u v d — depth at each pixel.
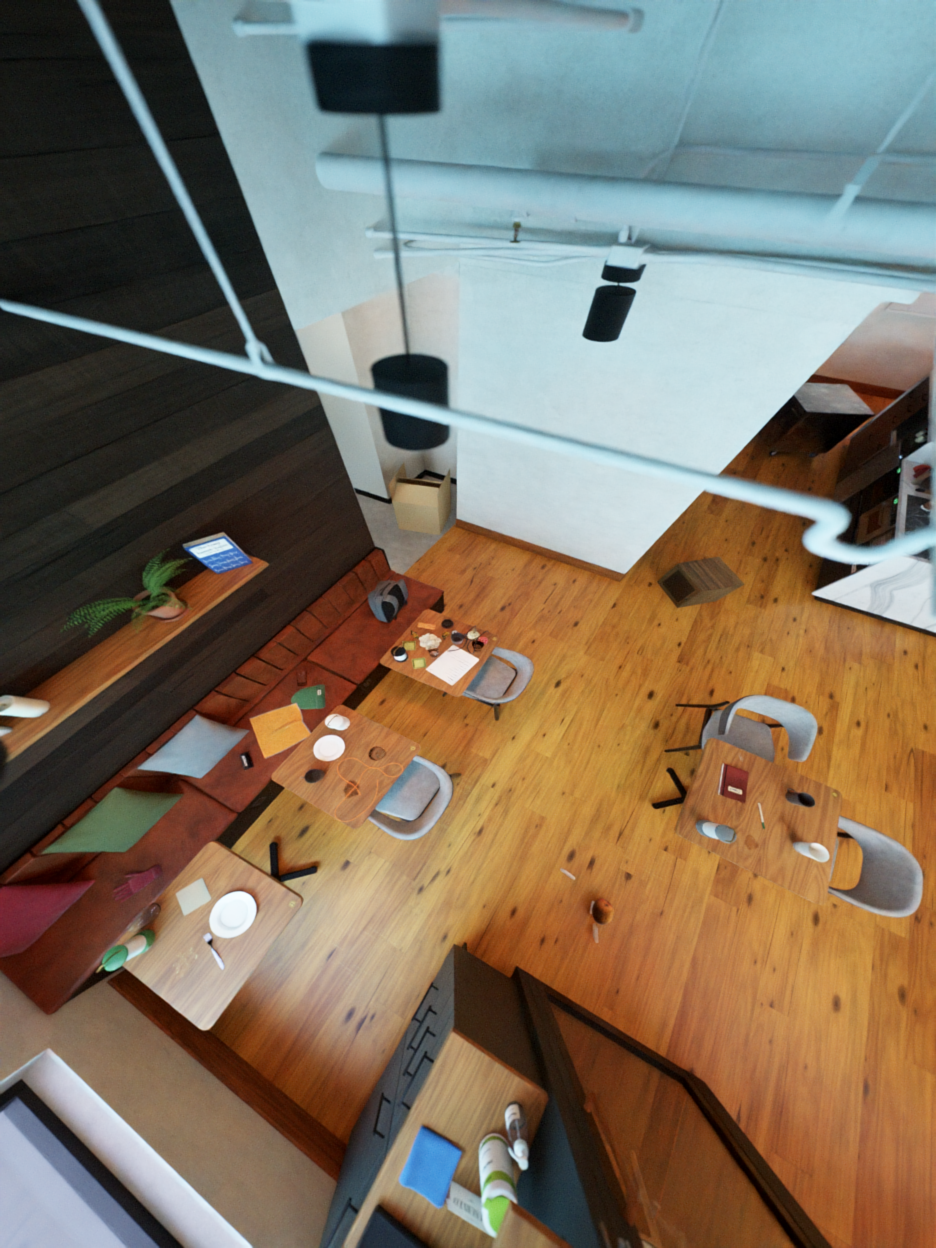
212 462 1.463
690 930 2.230
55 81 0.751
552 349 2.102
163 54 0.838
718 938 2.211
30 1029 1.643
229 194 1.060
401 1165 1.249
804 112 0.924
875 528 3.388
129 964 1.627
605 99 1.032
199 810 2.161
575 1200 1.033
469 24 0.750
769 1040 1.982
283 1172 1.587
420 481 3.876
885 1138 1.804
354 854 2.435
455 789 2.653
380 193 1.191
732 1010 2.044
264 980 2.102
